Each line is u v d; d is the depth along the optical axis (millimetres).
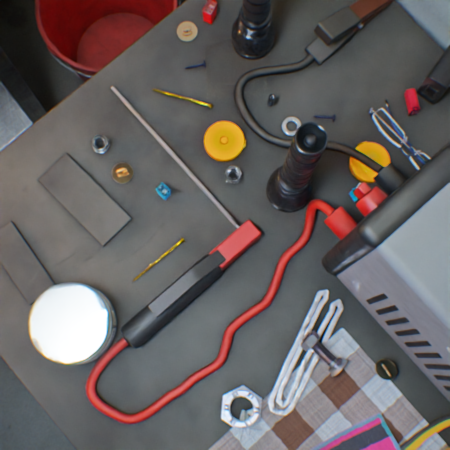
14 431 1601
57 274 908
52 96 1732
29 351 892
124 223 914
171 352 893
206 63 957
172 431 878
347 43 963
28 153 934
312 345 866
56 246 914
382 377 886
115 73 954
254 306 894
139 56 958
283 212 924
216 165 934
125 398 884
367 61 959
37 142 937
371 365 891
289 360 885
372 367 891
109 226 913
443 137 942
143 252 914
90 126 941
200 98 949
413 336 784
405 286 674
